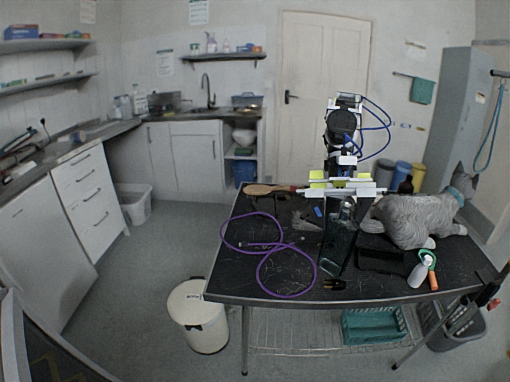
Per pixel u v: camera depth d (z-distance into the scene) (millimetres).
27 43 686
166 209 2095
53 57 1067
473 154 1699
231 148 2131
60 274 896
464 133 1615
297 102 2149
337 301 429
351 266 518
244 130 2269
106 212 1384
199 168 1971
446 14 1400
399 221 531
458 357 748
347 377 814
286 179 2594
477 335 642
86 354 778
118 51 1855
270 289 463
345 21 1679
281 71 2003
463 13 1327
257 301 437
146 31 1813
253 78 2051
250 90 2114
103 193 1353
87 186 1185
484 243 1568
